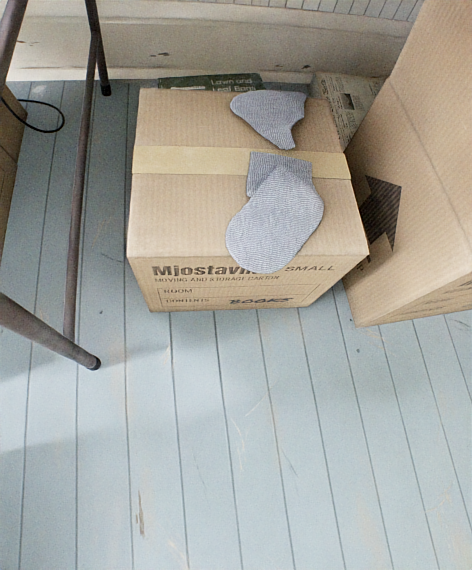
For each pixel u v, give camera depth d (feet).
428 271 1.440
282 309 2.124
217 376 1.914
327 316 2.146
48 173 2.287
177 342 1.959
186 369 1.907
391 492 1.781
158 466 1.693
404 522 1.727
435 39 1.192
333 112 2.623
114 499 1.605
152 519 1.594
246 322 2.061
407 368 2.078
